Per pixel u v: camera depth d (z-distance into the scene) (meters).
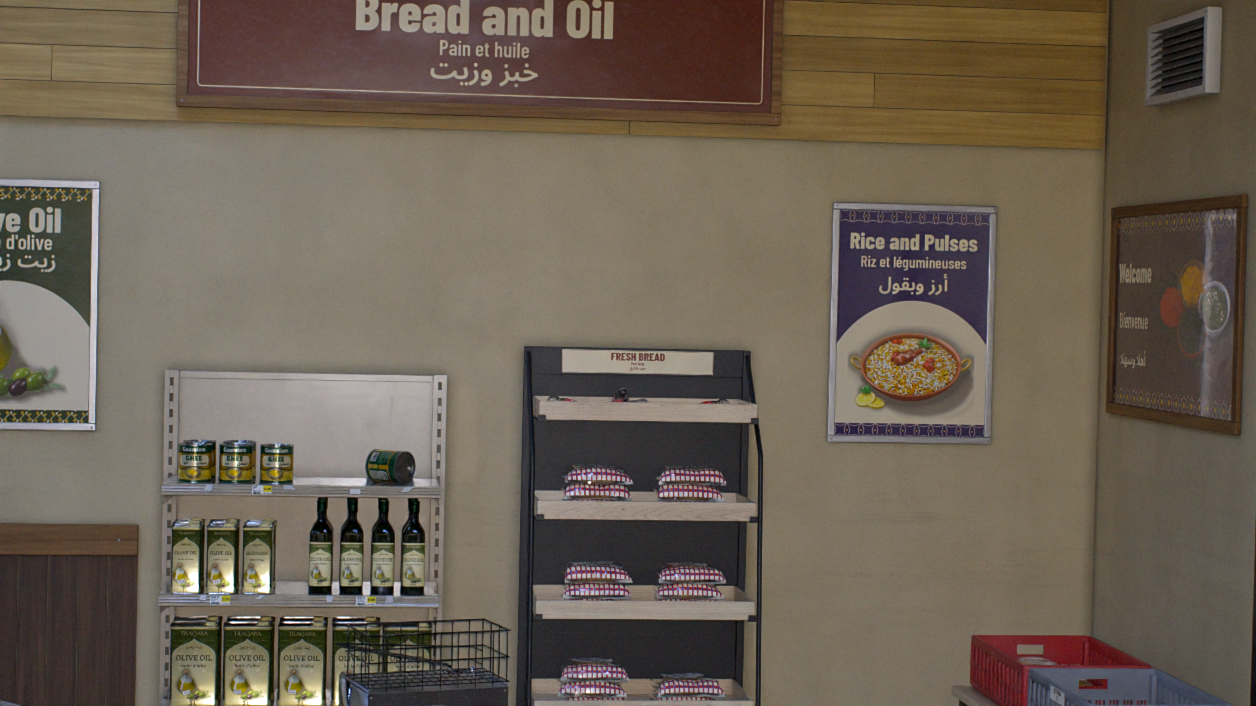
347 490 6.768
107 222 7.013
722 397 7.244
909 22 7.276
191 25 6.991
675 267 7.227
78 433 7.022
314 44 7.037
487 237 7.153
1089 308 7.392
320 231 7.091
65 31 6.968
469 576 7.179
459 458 7.164
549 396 7.166
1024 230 7.358
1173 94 6.634
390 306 7.124
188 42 6.992
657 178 7.212
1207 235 6.443
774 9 7.197
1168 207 6.732
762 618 7.294
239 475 6.754
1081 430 7.401
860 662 7.337
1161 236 6.819
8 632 7.007
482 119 7.126
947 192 7.324
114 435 7.035
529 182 7.164
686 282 7.233
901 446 7.331
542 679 7.190
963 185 7.330
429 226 7.131
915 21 7.278
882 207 7.288
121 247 7.021
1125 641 7.089
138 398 7.040
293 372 7.075
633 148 7.200
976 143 7.314
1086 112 7.354
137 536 7.036
